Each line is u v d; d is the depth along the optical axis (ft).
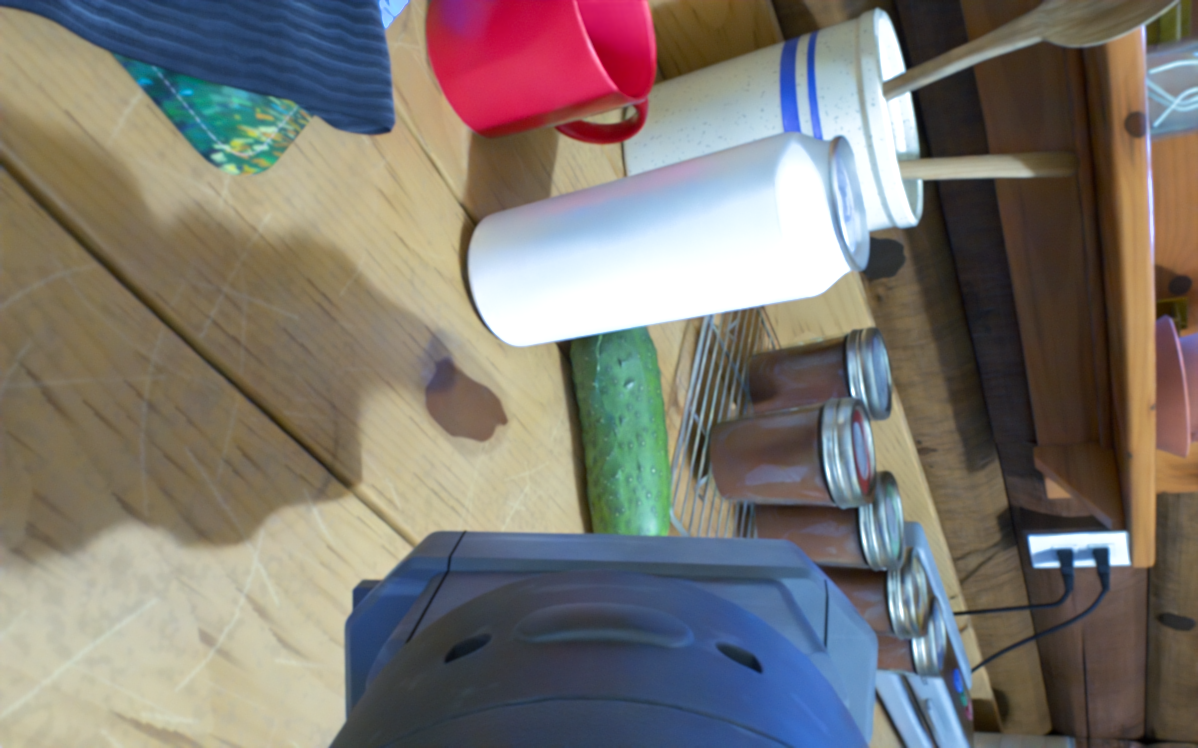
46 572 0.692
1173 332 2.112
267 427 0.909
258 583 0.877
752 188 1.006
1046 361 2.510
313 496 0.953
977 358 2.701
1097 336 2.337
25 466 0.687
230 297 0.887
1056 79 1.857
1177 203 2.177
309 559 0.938
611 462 1.406
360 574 1.002
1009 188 2.102
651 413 1.421
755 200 1.002
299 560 0.926
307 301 0.978
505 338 1.269
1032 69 1.855
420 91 1.207
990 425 2.985
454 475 1.173
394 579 0.601
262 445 0.901
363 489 1.026
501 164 1.370
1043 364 2.523
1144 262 1.701
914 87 1.464
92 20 0.743
